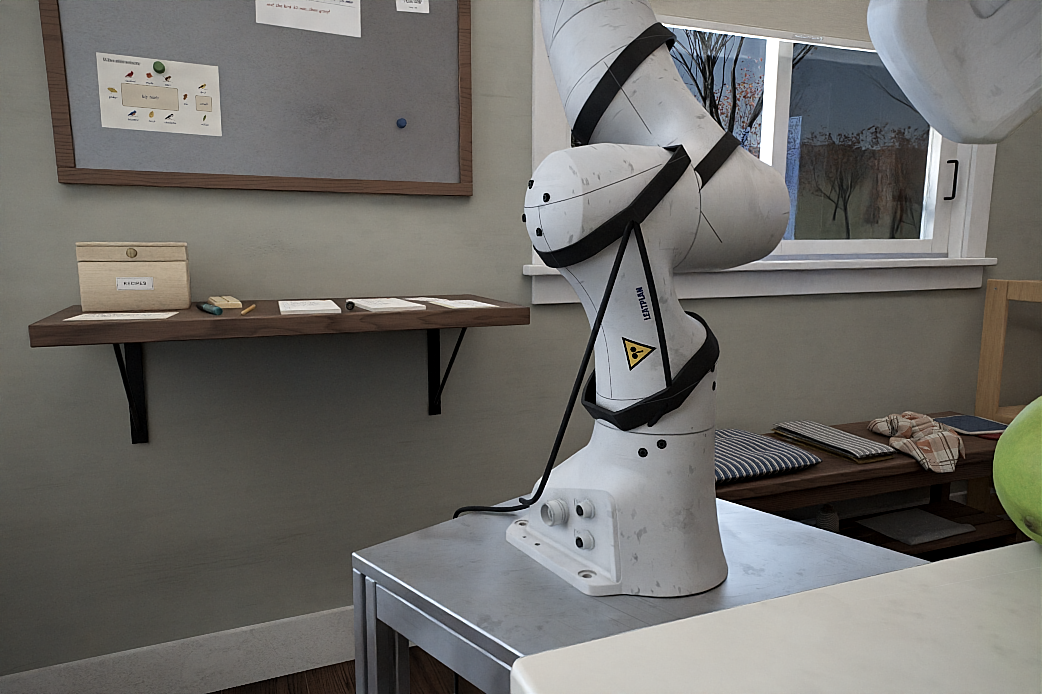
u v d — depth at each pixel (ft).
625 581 2.073
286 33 5.111
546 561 2.245
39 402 4.877
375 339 5.684
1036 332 8.757
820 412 7.612
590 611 1.982
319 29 5.187
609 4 2.181
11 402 4.818
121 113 4.796
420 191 5.591
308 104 5.228
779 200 2.112
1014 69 0.875
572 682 0.649
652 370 2.020
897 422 6.916
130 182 4.841
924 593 0.818
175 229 5.043
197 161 5.004
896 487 6.479
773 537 2.480
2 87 4.578
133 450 5.132
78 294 4.876
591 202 1.848
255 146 5.130
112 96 4.765
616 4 2.182
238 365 5.320
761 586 2.131
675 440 2.050
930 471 6.621
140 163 4.877
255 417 5.416
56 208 4.766
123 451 5.109
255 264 5.271
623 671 0.666
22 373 4.818
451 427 6.032
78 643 5.171
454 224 5.805
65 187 4.769
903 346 7.946
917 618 0.764
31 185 4.699
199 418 5.268
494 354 6.093
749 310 7.072
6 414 4.816
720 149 2.054
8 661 5.023
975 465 6.845
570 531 2.259
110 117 4.776
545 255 1.979
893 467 6.289
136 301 4.488
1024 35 0.862
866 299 7.643
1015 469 0.887
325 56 5.229
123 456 5.113
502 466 6.265
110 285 4.423
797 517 7.688
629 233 1.858
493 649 1.854
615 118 2.177
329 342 5.550
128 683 5.290
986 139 0.911
